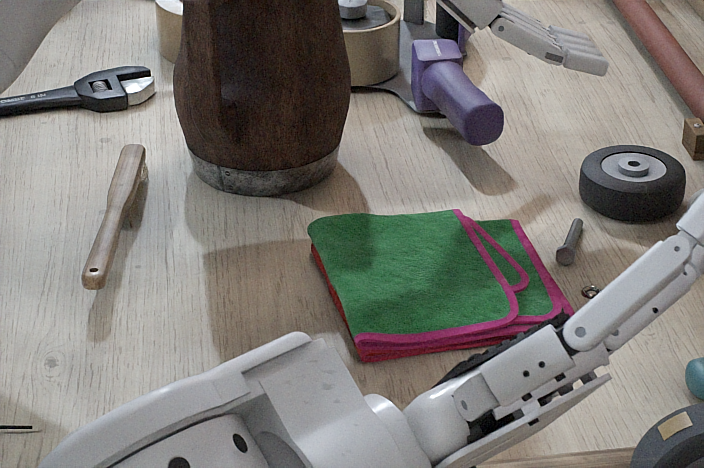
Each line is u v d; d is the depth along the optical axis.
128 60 1.347
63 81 1.309
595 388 0.613
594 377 0.620
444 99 1.196
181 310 1.004
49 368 0.947
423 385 0.933
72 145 1.207
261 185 1.127
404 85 1.290
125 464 0.539
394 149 1.202
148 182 1.154
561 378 0.559
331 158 1.150
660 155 1.132
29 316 0.997
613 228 1.096
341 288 0.982
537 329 0.607
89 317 0.996
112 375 0.941
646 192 1.087
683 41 1.385
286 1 1.063
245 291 1.024
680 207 1.123
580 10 1.448
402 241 1.042
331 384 0.577
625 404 0.917
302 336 0.579
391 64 1.292
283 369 0.574
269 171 1.119
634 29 1.366
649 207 1.092
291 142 1.106
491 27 1.033
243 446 0.560
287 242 1.079
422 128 1.233
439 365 0.951
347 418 0.572
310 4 1.075
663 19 1.429
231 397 0.561
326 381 0.577
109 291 1.023
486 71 1.328
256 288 1.027
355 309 0.961
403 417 0.587
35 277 1.038
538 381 0.556
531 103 1.273
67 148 1.202
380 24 1.281
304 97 1.094
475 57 1.354
